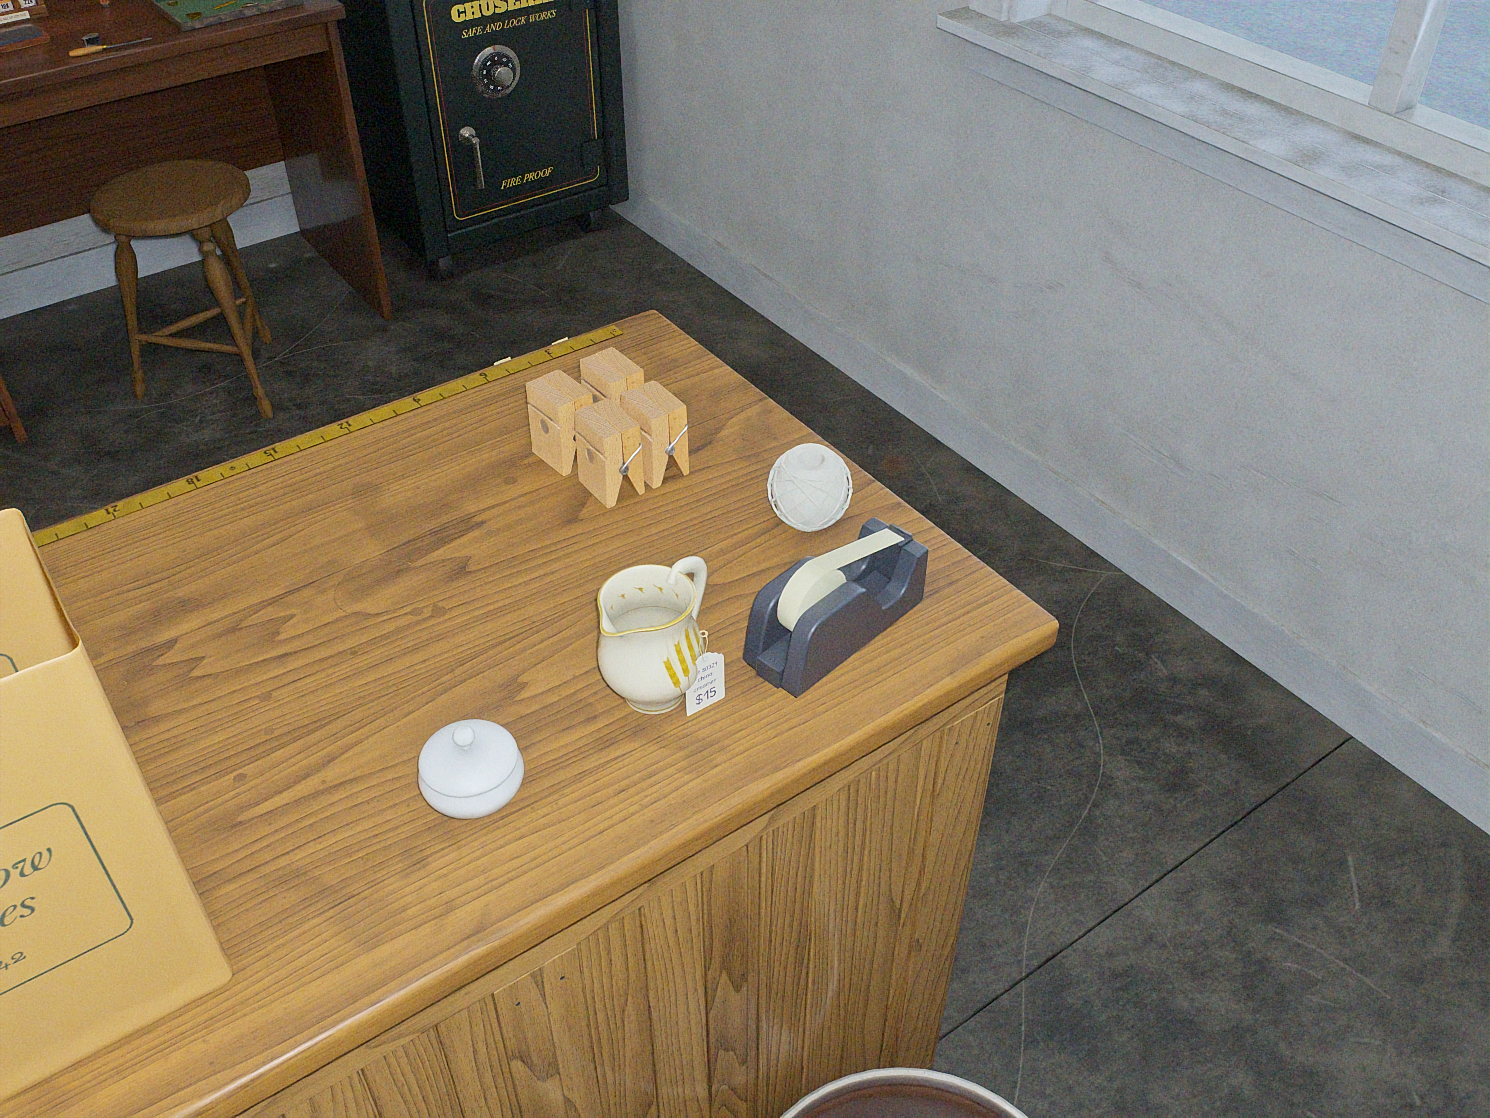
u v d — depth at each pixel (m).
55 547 1.166
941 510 2.675
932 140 2.525
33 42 2.563
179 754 0.985
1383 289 1.869
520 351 3.124
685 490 1.229
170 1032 0.814
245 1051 0.805
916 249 2.691
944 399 2.785
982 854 2.037
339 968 0.850
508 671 1.052
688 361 1.396
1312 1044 1.794
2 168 3.023
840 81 2.680
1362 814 2.093
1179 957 1.899
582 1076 1.095
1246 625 2.322
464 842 0.926
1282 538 2.198
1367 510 2.036
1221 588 2.338
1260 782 2.144
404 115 2.981
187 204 2.652
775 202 3.039
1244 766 2.169
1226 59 2.029
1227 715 2.255
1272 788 2.134
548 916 0.886
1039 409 2.573
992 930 1.934
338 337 3.172
